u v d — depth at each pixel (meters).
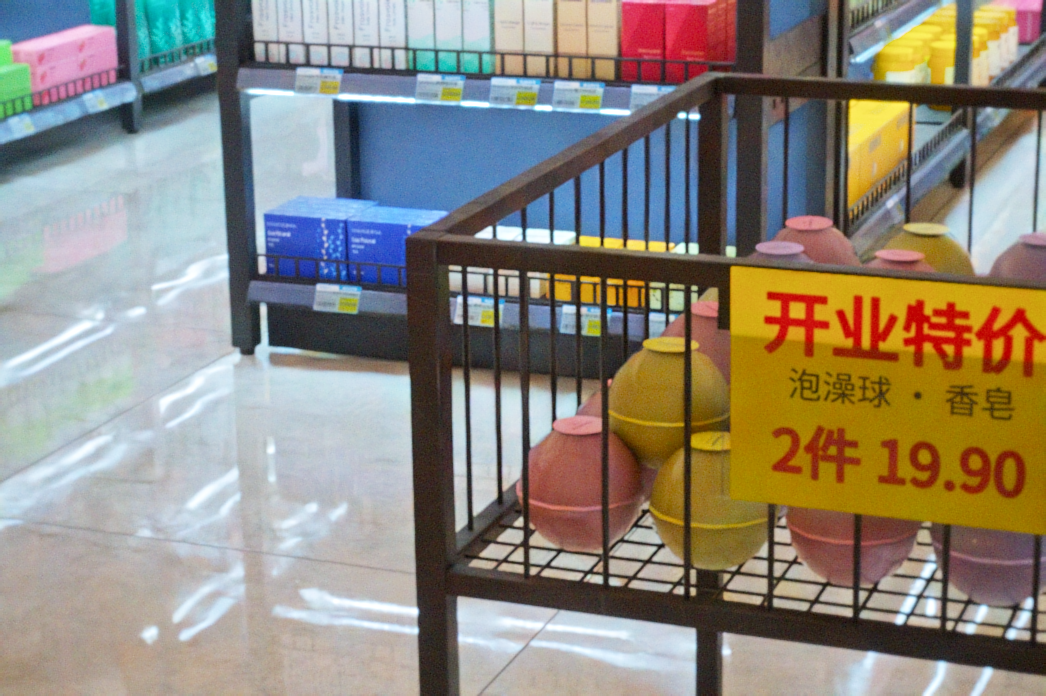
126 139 4.981
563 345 3.256
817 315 0.979
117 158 4.789
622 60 3.073
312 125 5.103
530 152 3.566
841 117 3.423
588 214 3.559
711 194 1.462
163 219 4.253
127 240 4.101
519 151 3.572
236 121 3.297
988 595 1.032
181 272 3.878
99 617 2.472
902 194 3.857
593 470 1.092
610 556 1.116
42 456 2.980
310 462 2.943
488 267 1.036
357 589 2.536
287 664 2.348
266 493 2.835
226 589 2.542
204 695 2.280
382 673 2.324
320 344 3.398
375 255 3.308
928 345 0.965
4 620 2.467
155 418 3.125
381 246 3.301
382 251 3.302
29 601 2.517
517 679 2.306
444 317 1.060
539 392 3.212
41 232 4.168
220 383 3.273
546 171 1.179
